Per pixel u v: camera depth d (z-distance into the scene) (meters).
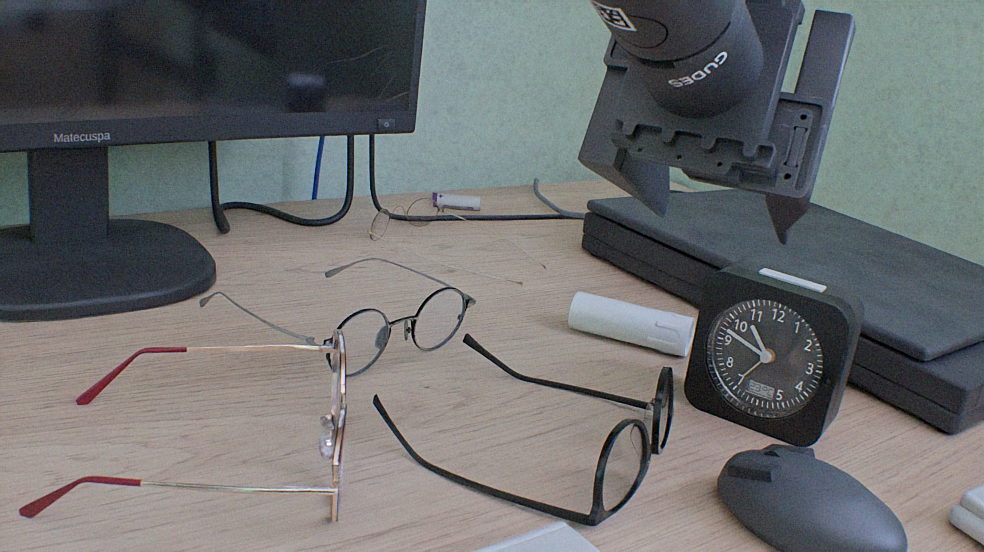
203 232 0.775
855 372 0.604
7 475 0.409
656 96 0.414
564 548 0.379
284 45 0.663
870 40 0.919
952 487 0.492
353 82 0.706
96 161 0.658
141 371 0.526
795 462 0.437
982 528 0.432
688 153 0.420
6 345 0.534
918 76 0.878
